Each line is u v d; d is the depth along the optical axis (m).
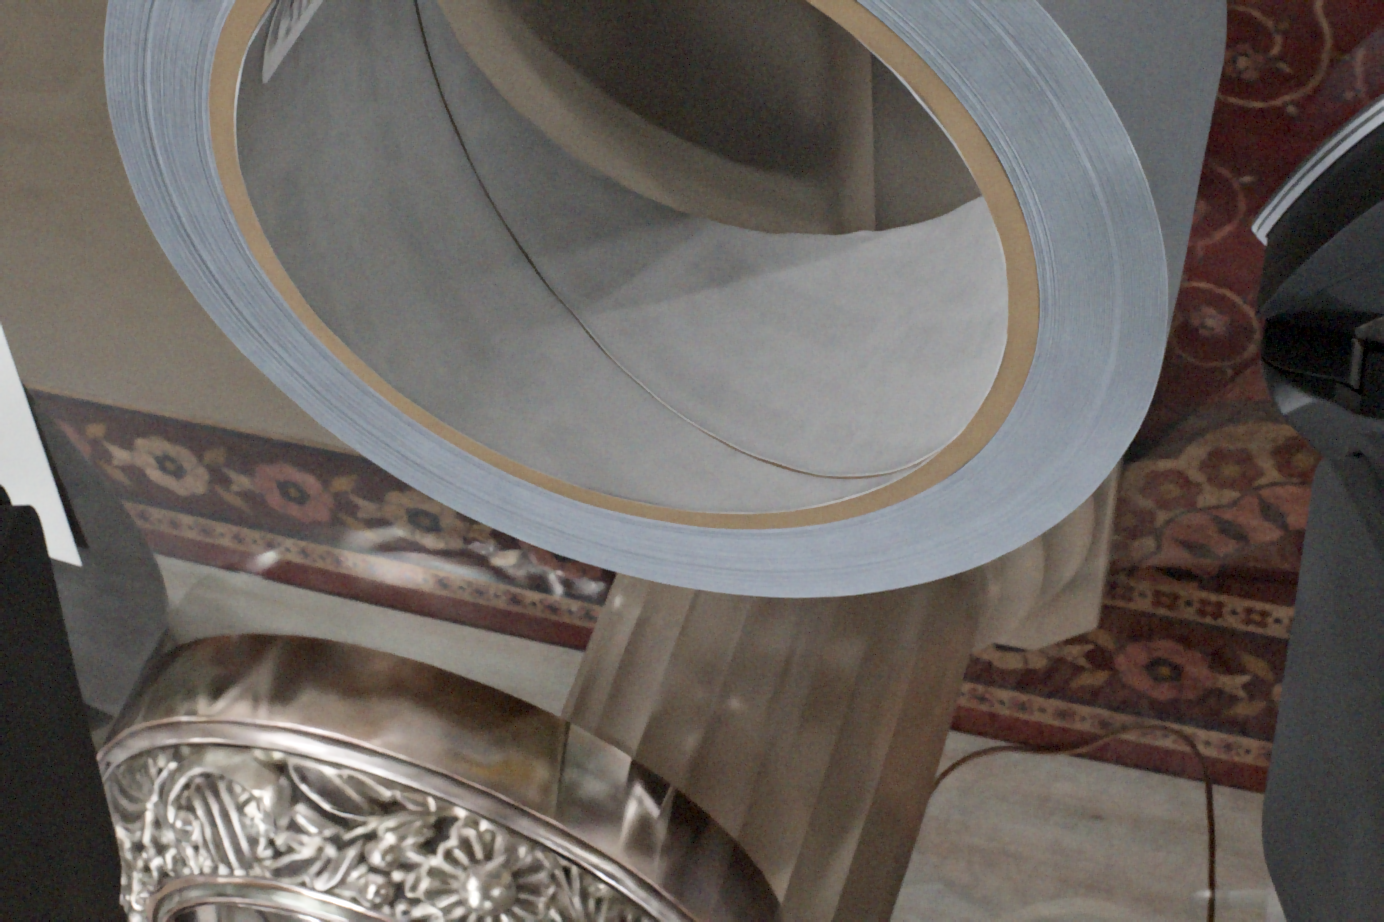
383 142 0.231
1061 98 0.166
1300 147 1.159
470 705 0.360
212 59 0.193
